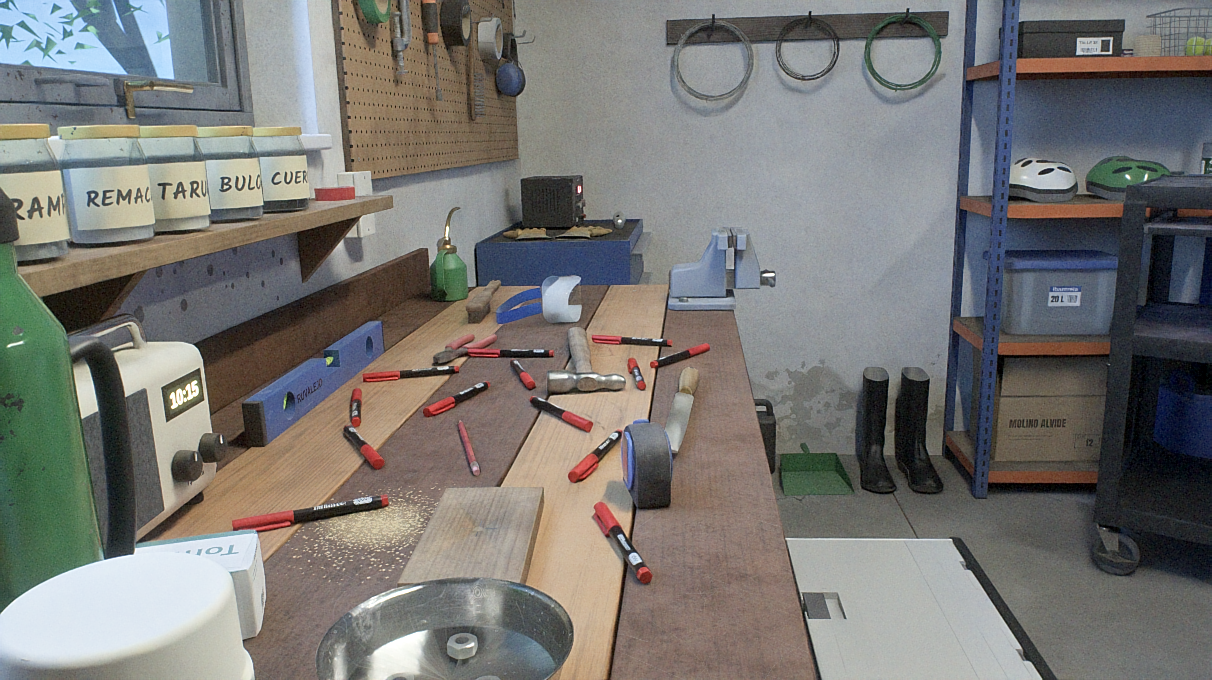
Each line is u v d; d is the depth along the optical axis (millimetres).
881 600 1548
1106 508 2375
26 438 428
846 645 1413
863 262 3220
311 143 1408
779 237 3230
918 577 1623
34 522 435
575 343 1341
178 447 774
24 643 221
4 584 430
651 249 3285
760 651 572
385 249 1822
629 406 1102
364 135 1645
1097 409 2926
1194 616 2181
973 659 1361
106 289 838
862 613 1508
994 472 2915
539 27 3148
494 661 548
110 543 524
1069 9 2963
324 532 765
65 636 224
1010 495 2958
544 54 3167
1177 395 2971
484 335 1525
